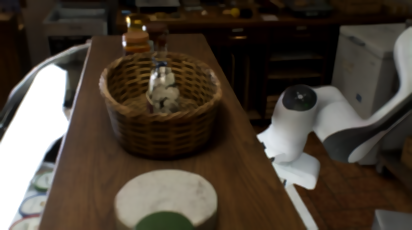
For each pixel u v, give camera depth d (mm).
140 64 888
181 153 683
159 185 573
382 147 2988
